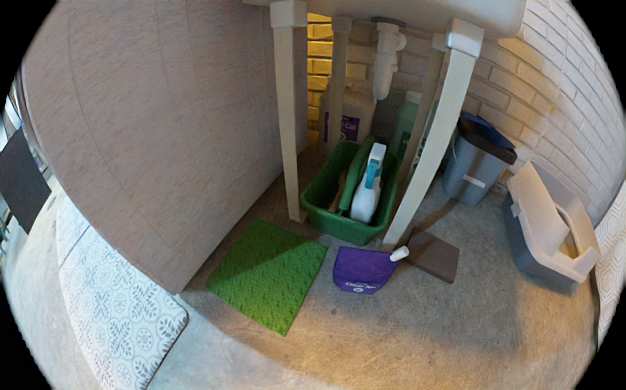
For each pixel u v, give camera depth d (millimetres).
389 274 352
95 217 161
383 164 629
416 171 296
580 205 282
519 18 56
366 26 523
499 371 200
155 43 160
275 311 376
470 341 290
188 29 192
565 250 335
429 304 379
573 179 327
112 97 141
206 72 272
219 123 353
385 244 451
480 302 356
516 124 446
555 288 288
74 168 116
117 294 327
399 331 343
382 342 330
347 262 350
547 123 342
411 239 492
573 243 298
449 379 238
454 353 281
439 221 556
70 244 382
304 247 491
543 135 380
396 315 370
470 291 384
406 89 622
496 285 379
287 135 369
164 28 157
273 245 493
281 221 556
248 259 462
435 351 296
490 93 451
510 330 270
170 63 201
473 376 222
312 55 684
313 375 286
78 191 128
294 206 513
